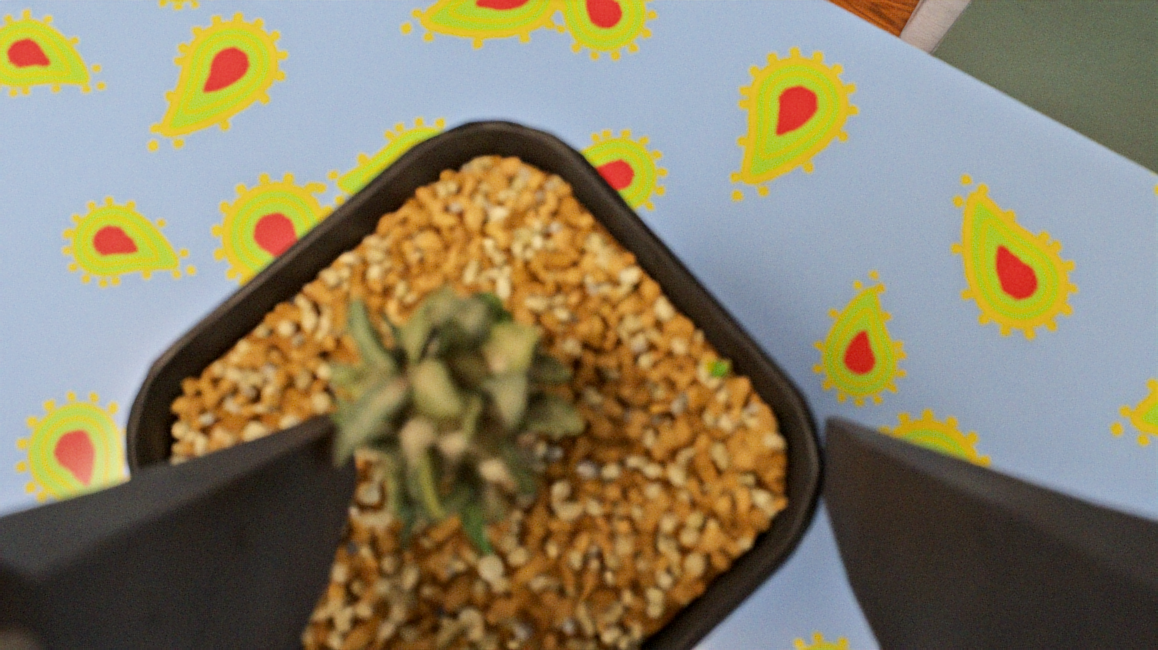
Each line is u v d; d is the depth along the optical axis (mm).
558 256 122
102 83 203
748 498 115
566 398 118
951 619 81
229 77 203
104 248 195
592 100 201
